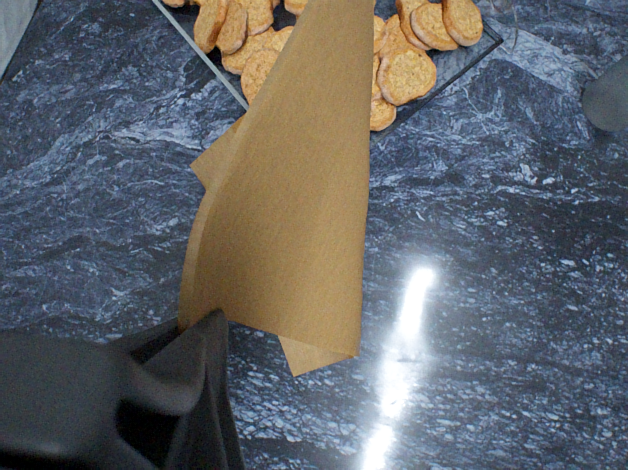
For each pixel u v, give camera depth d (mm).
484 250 316
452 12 310
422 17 307
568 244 309
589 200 312
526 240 314
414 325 313
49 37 403
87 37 396
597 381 289
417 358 309
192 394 58
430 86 320
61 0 411
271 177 146
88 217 360
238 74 351
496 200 321
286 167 152
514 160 325
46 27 407
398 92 307
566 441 284
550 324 301
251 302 172
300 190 167
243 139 124
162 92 372
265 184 145
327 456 304
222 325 133
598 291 300
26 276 358
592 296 300
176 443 56
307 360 308
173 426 58
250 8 344
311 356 307
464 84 340
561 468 281
